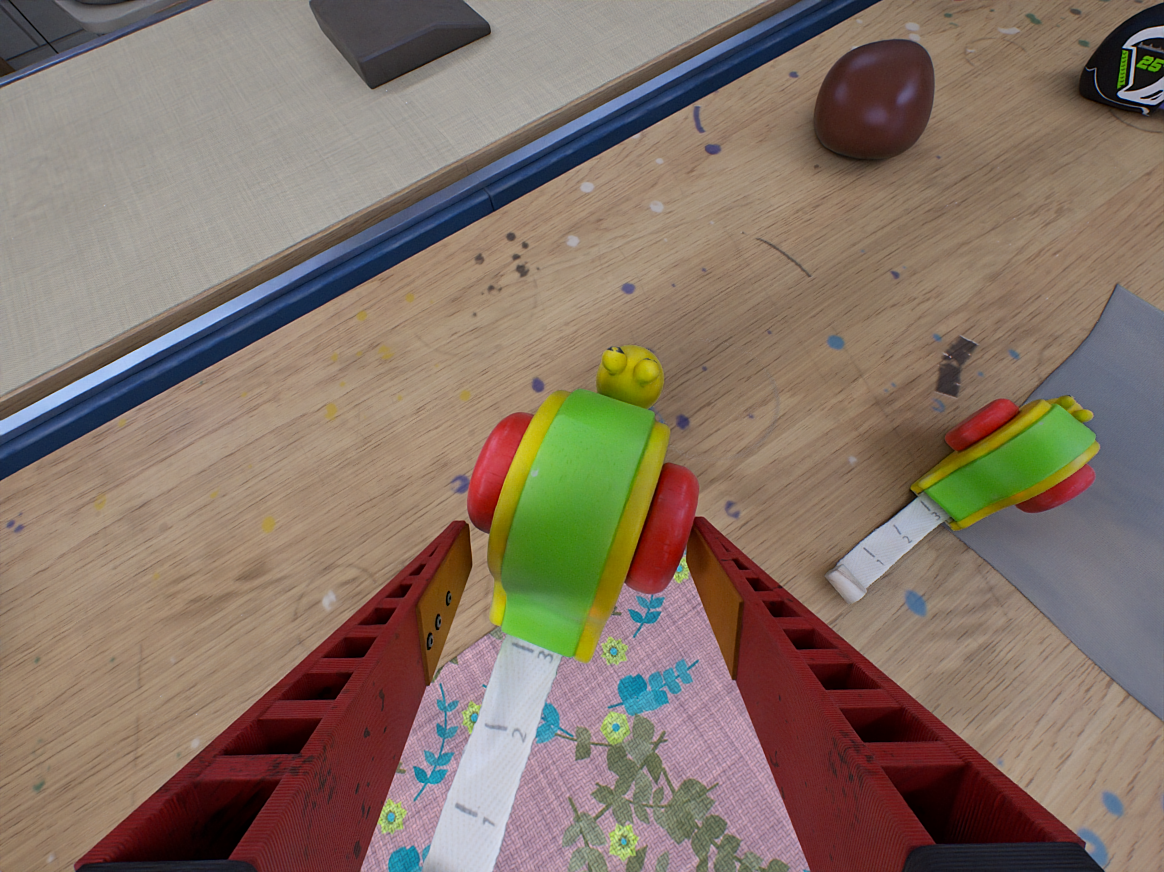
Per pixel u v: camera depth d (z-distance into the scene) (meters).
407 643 0.091
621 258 0.404
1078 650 0.270
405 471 0.343
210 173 0.486
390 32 0.504
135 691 0.298
